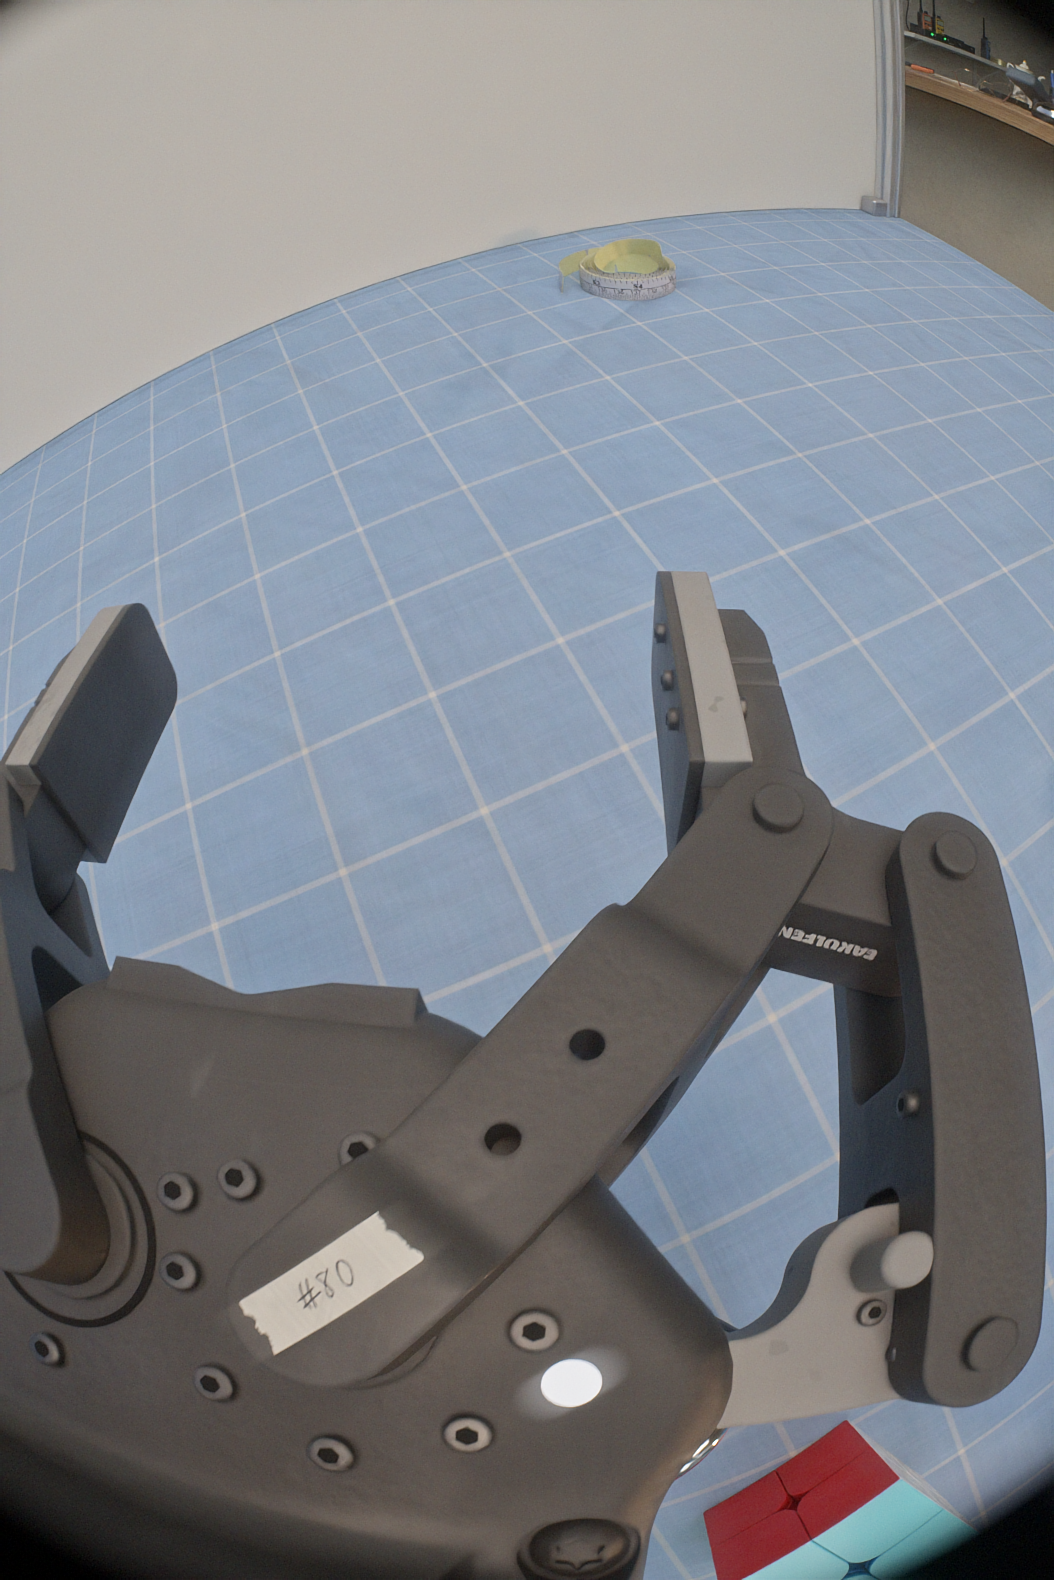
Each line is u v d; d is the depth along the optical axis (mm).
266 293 391
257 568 285
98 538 322
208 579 288
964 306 345
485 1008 191
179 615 280
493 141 344
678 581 94
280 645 262
